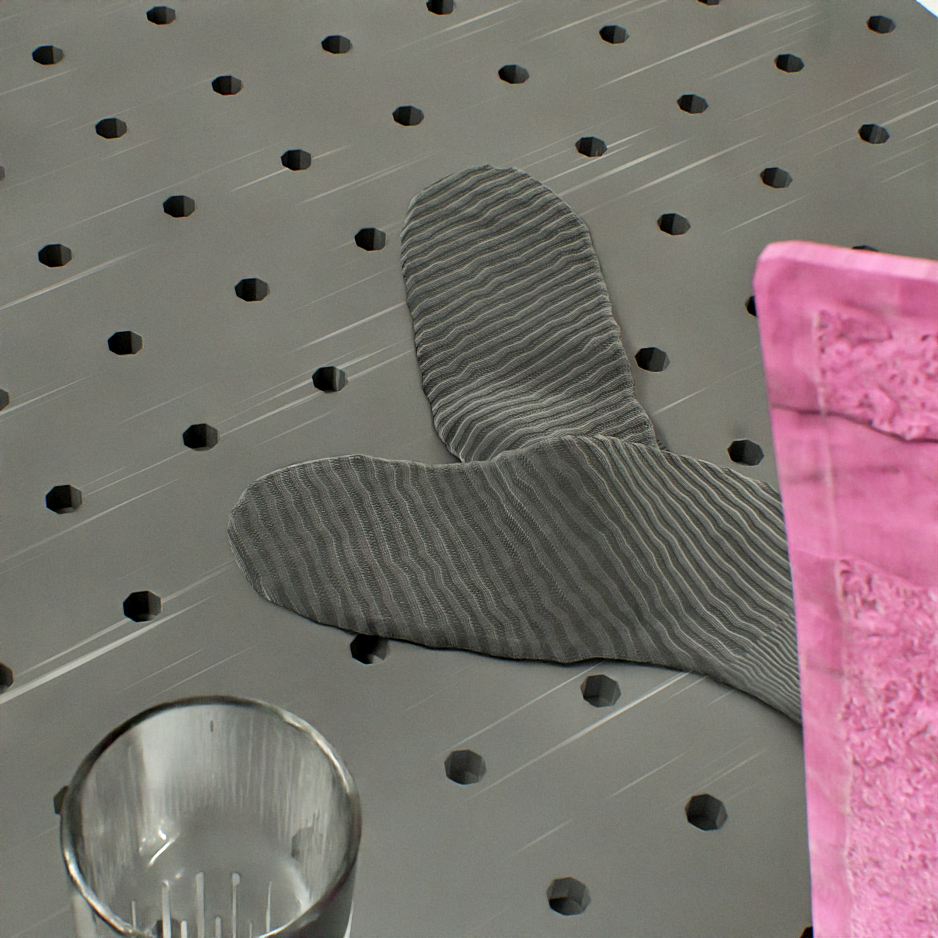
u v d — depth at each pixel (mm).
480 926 588
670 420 719
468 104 823
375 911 588
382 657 659
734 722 639
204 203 775
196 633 647
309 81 825
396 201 783
